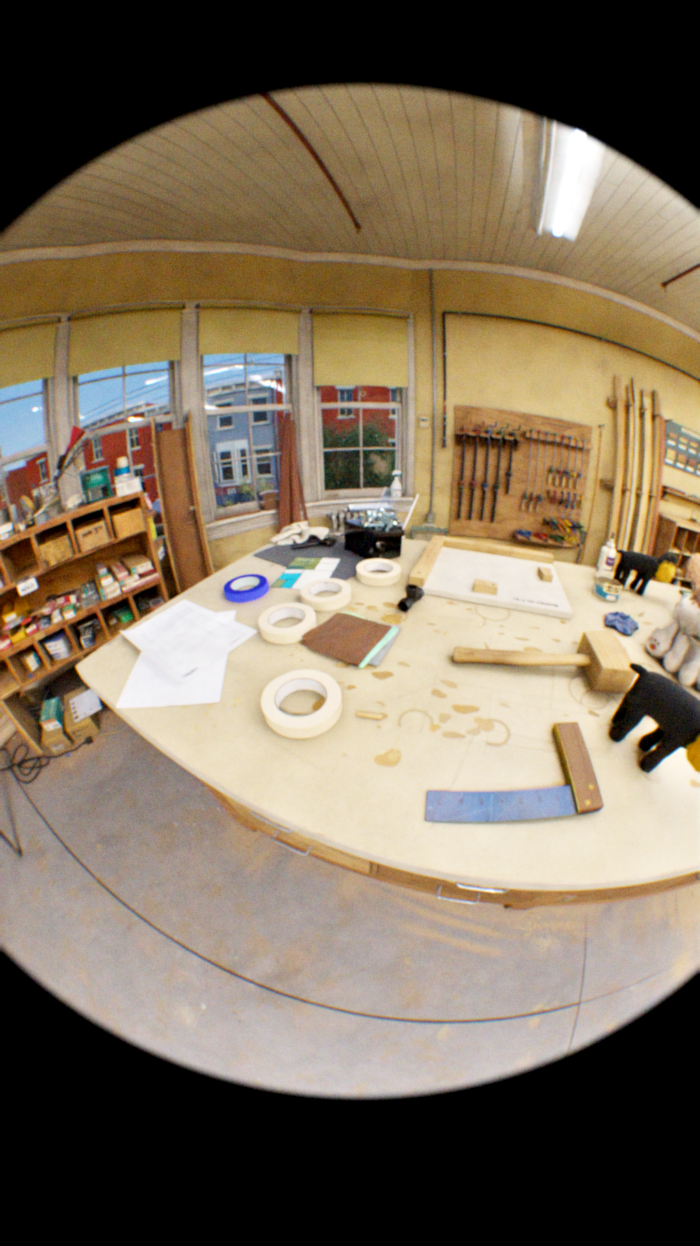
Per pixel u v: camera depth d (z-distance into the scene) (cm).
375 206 97.8
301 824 27.9
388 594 76.1
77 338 95.9
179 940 42.5
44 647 101.2
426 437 268.2
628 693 33.2
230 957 42.1
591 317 158.9
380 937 54.4
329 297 192.2
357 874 76.3
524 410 230.4
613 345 165.4
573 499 244.7
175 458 188.4
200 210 72.2
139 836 75.7
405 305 205.2
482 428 248.7
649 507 215.9
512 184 50.0
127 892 52.1
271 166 46.8
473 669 51.0
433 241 139.6
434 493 292.0
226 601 74.0
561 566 91.7
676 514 216.9
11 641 81.6
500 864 21.9
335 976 40.9
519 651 49.9
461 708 43.4
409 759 36.1
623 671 38.6
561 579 82.7
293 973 40.7
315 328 203.6
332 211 103.0
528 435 232.3
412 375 240.0
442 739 38.6
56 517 91.0
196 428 193.9
